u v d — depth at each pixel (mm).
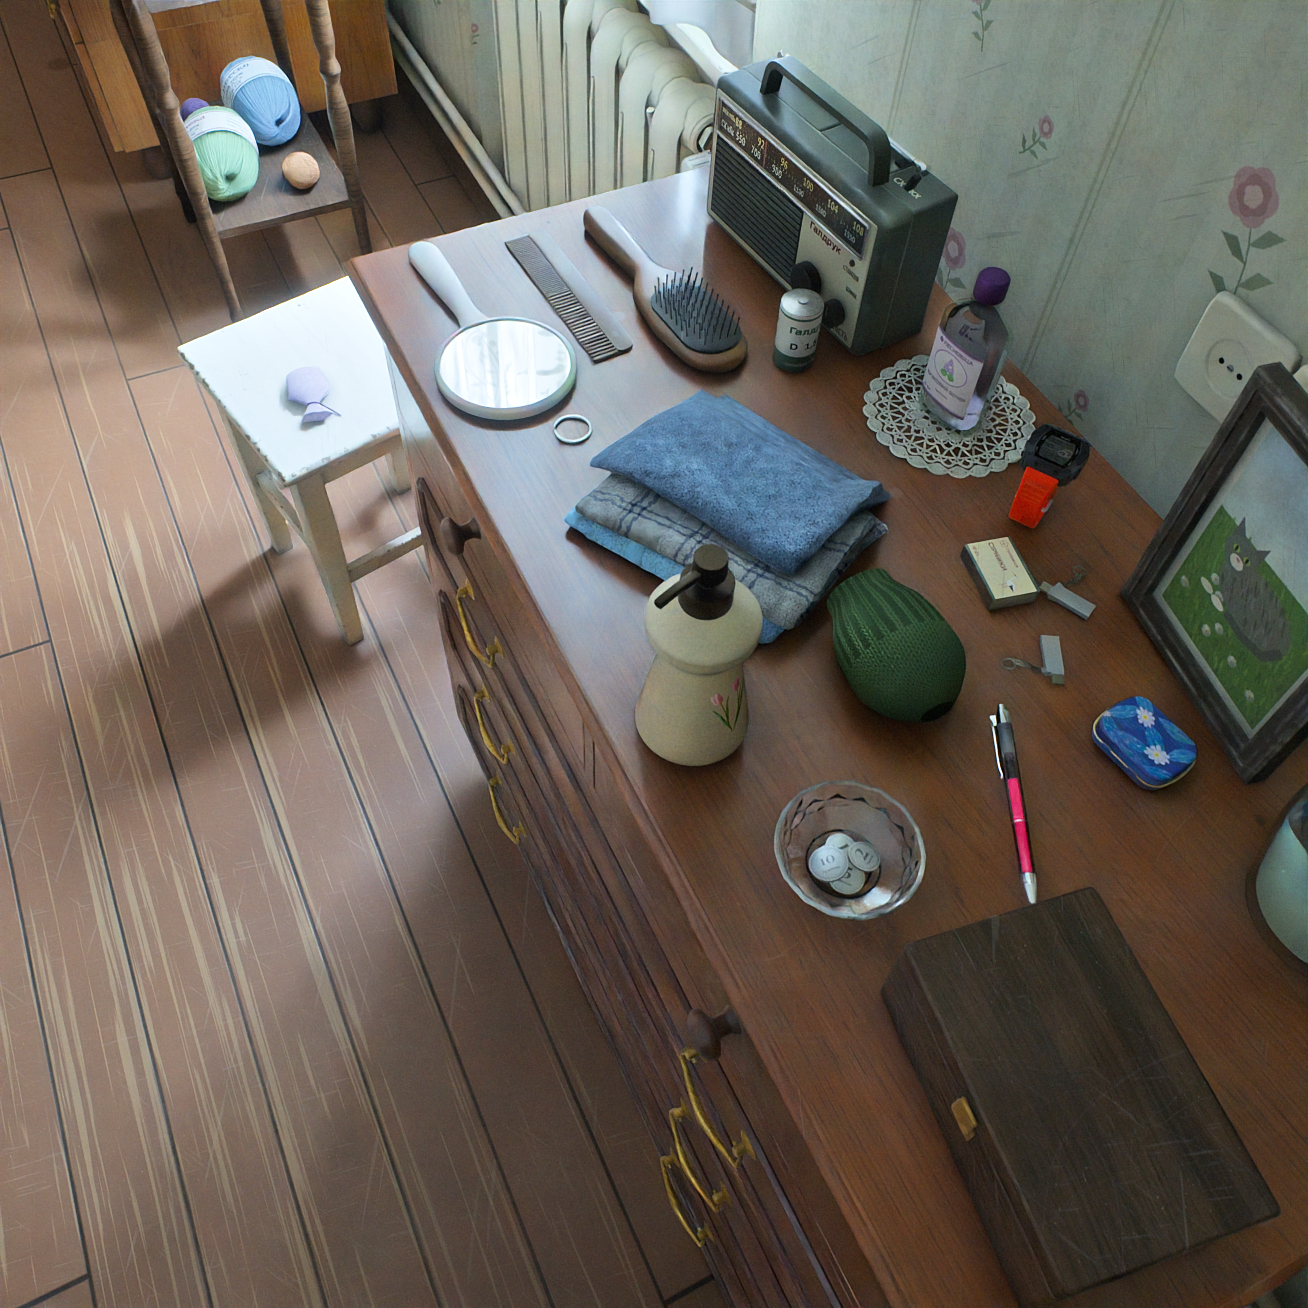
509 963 1558
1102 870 716
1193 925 697
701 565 617
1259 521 702
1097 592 840
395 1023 1508
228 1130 1428
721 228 1068
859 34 1135
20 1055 1471
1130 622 825
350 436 1522
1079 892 631
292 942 1564
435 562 1296
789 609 776
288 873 1620
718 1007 786
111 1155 1409
